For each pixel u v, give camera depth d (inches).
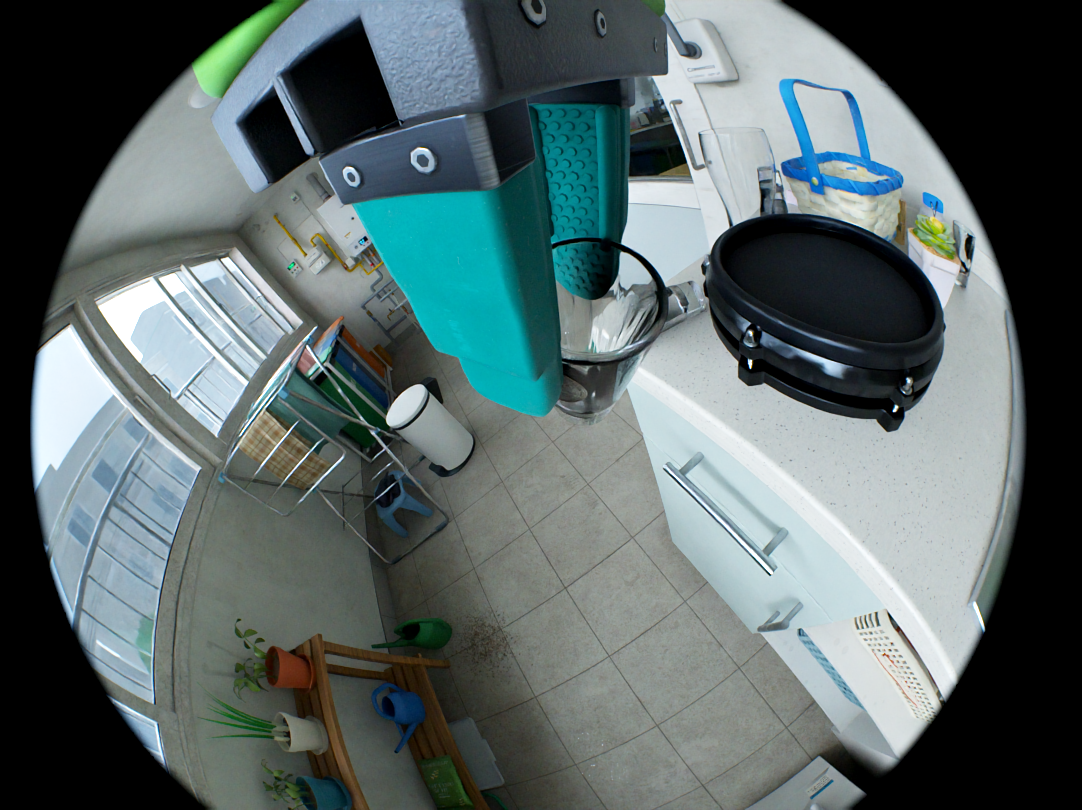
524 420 65.57
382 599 50.95
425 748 26.67
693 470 14.80
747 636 26.19
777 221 8.25
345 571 48.08
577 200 3.18
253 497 35.98
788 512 8.33
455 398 82.85
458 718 34.03
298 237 86.33
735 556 16.30
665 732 23.23
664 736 22.91
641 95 92.76
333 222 84.33
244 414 46.29
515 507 53.89
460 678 38.49
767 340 6.40
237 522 32.09
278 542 37.90
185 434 29.49
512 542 49.99
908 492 3.88
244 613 23.96
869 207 5.15
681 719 23.53
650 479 45.37
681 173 28.43
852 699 9.96
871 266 5.50
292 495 47.88
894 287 4.64
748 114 11.31
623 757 22.94
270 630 25.91
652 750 22.20
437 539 57.45
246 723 11.49
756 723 18.41
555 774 24.03
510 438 64.37
